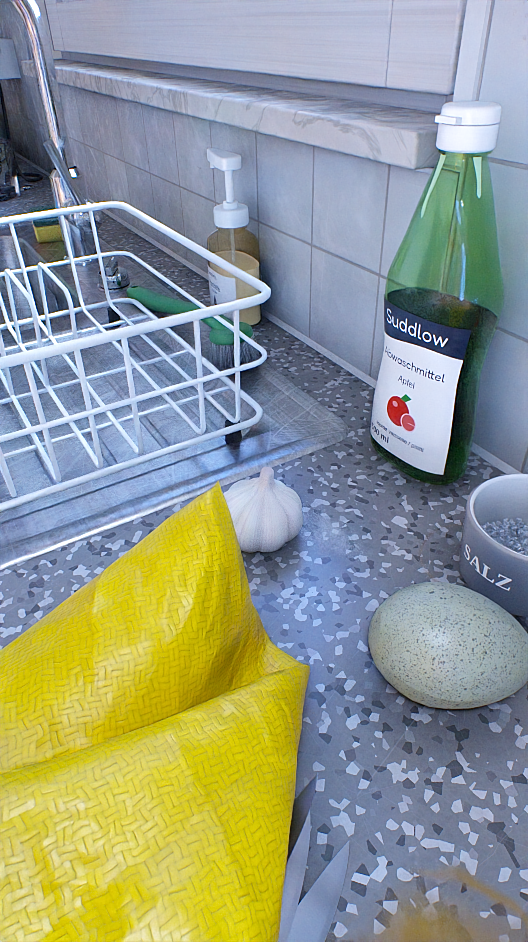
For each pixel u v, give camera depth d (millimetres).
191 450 489
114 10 857
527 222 372
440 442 414
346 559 383
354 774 276
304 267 596
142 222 936
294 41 553
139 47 828
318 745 287
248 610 296
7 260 977
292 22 547
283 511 373
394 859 248
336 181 512
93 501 430
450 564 378
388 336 414
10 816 192
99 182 1051
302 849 247
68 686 235
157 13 754
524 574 320
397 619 280
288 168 565
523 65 342
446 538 397
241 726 237
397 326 400
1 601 362
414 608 279
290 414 518
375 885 240
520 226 377
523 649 277
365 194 487
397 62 461
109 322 679
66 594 365
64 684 235
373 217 488
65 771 206
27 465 478
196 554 270
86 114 994
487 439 460
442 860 247
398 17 447
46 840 189
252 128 555
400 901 236
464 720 295
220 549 276
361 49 488
